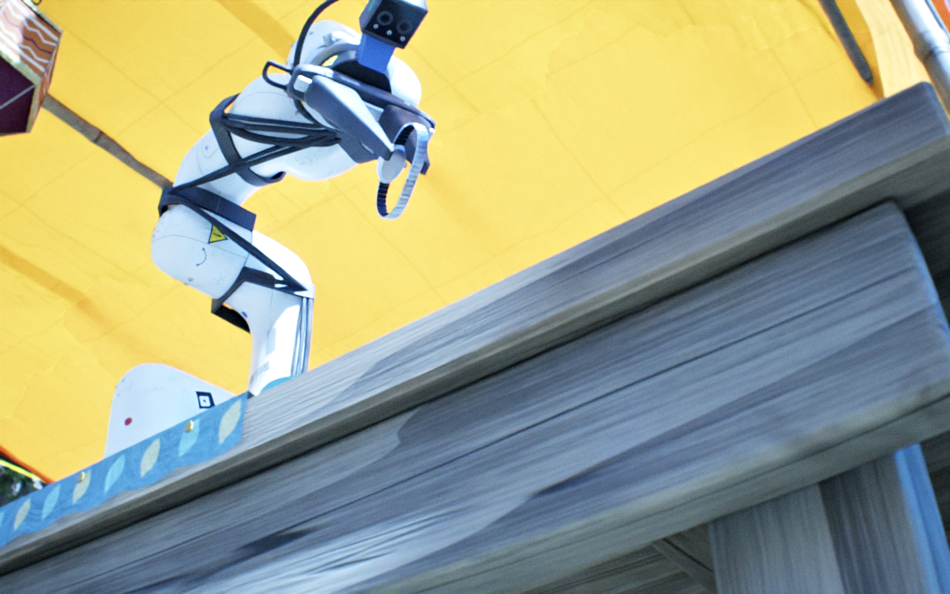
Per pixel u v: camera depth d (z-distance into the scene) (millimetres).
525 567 374
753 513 347
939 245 370
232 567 446
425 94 2182
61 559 531
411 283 2571
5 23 1390
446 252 2497
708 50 2131
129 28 1966
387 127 834
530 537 363
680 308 380
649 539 361
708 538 382
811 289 349
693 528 376
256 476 471
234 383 2832
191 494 491
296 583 417
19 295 2593
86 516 518
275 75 1004
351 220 2439
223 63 2067
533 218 2401
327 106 799
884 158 346
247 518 458
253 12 1967
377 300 2599
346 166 1022
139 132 2188
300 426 454
